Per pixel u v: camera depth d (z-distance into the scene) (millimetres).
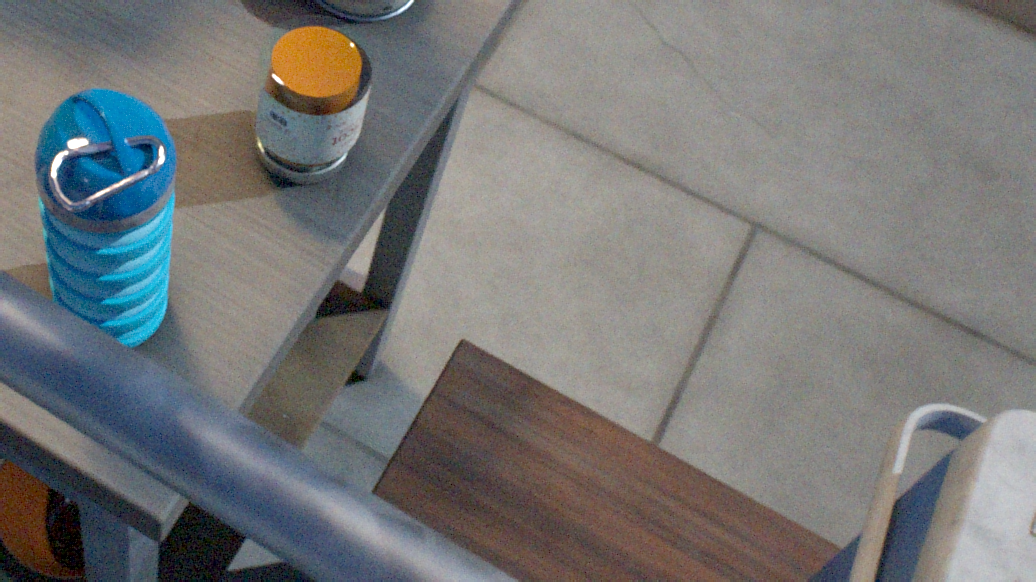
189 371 823
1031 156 1980
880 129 1997
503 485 1179
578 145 1956
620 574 1139
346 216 892
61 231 728
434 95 953
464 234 1860
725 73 2046
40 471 876
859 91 2037
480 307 1795
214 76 955
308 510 517
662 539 1158
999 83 2058
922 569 797
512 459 1194
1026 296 1842
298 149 864
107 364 548
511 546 1148
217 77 954
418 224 1410
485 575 508
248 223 885
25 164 905
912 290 1839
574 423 1216
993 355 1787
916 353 1784
